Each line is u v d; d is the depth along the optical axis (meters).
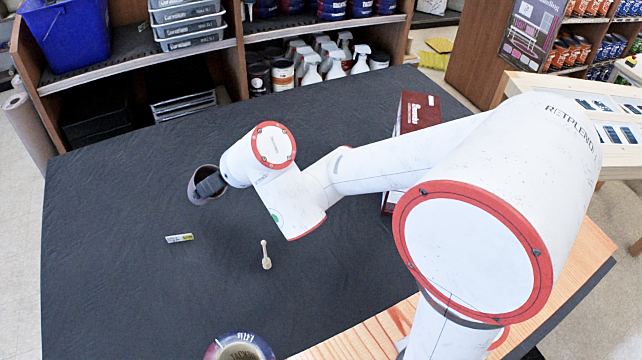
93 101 1.384
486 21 2.413
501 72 2.448
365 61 1.705
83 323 0.685
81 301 0.722
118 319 0.707
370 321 0.760
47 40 0.979
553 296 0.806
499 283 0.201
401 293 0.811
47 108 1.102
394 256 0.883
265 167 0.535
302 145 1.159
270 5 1.400
